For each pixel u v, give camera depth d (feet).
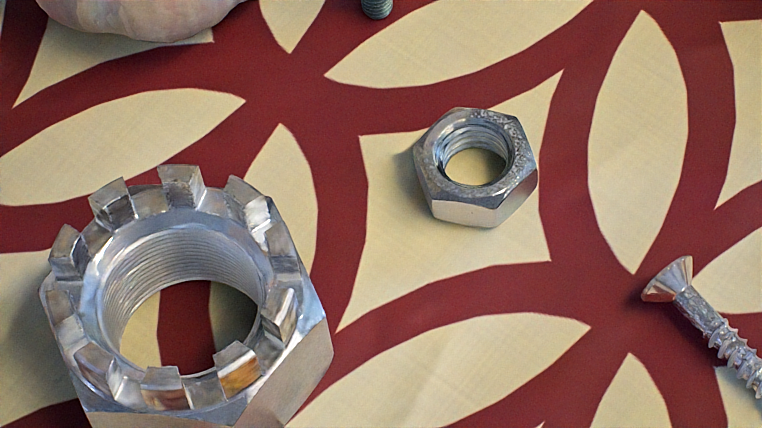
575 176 1.407
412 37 1.464
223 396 1.265
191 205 1.321
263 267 1.306
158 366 1.363
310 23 1.474
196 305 1.381
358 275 1.384
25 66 1.473
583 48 1.452
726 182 1.398
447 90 1.443
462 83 1.445
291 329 1.275
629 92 1.434
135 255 1.331
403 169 1.417
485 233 1.392
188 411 1.262
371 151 1.425
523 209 1.398
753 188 1.395
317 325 1.291
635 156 1.411
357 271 1.385
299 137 1.433
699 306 1.330
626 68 1.443
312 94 1.448
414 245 1.391
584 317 1.361
